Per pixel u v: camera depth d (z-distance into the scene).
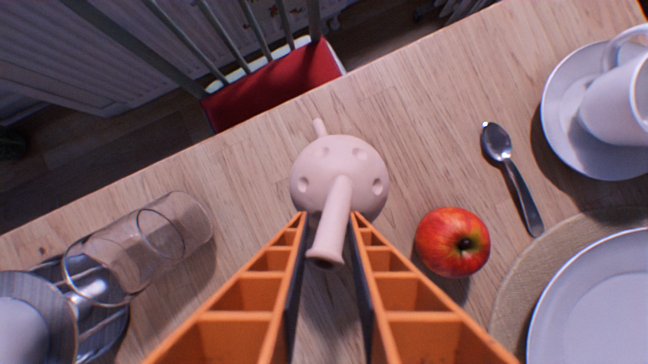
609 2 0.262
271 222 0.273
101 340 0.275
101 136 1.048
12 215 1.060
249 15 0.453
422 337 0.053
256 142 0.273
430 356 0.055
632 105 0.194
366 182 0.150
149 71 0.767
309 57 0.545
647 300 0.252
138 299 0.277
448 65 0.267
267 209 0.273
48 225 0.280
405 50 0.268
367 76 0.270
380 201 0.160
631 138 0.209
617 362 0.253
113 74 0.723
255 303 0.070
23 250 0.281
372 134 0.269
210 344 0.054
